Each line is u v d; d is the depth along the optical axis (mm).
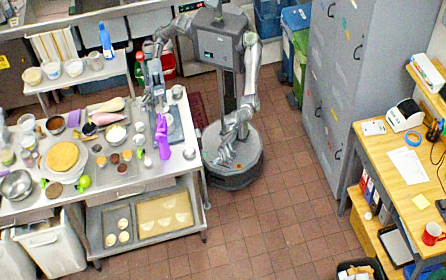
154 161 2830
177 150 2875
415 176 2590
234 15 2889
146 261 3426
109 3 4462
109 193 2787
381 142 2763
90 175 2792
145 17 4142
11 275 3107
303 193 3720
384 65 2746
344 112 3112
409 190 2537
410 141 2723
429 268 2805
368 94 2889
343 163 3337
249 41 2757
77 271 3289
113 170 2805
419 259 2400
